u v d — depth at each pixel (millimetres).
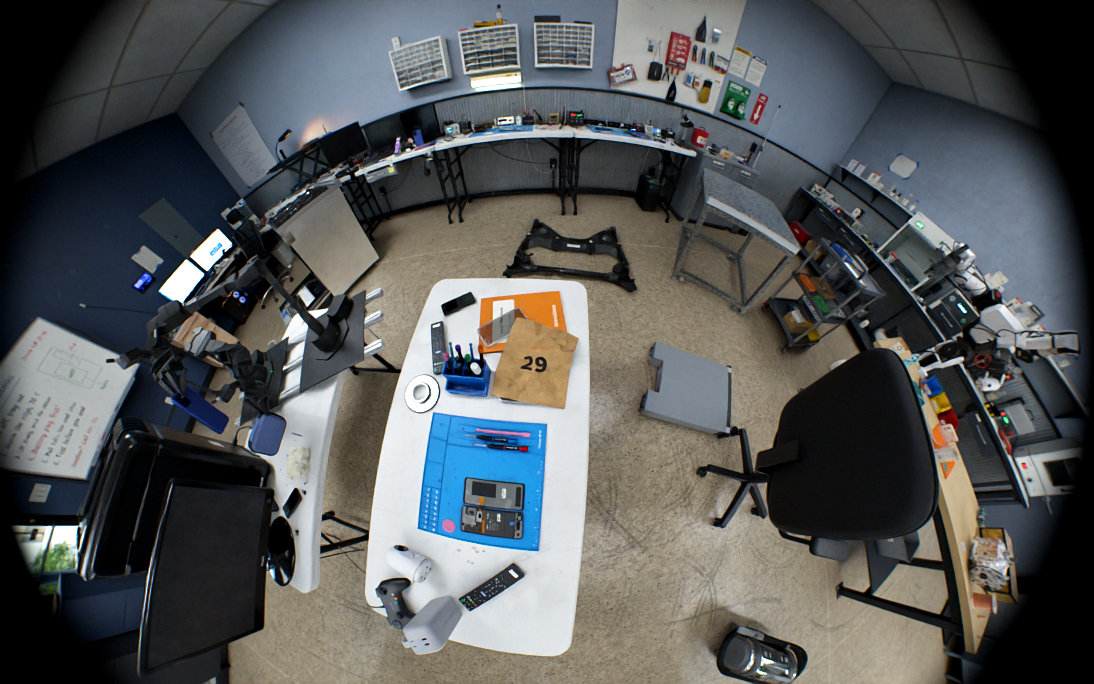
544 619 324
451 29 829
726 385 1152
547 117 1668
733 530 772
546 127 1548
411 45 822
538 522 471
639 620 591
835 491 231
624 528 888
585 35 878
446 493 507
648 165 2059
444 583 372
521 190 2418
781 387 1177
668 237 2025
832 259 1605
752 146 1481
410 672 390
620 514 930
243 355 341
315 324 608
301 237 1116
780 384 1190
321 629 418
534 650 271
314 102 995
